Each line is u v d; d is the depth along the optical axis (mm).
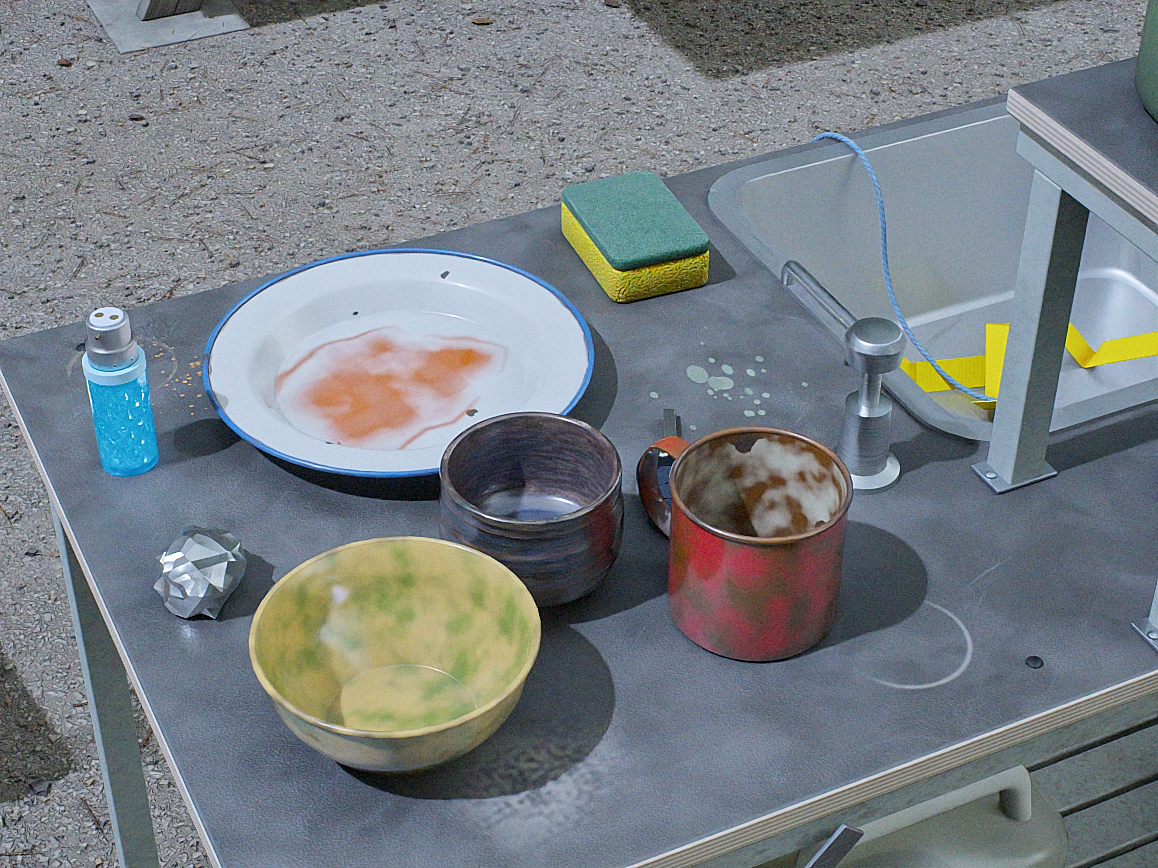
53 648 2245
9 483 2470
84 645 1352
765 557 971
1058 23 3448
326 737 907
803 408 1179
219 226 2929
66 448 1146
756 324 1246
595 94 3244
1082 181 990
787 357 1219
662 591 1055
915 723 982
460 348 1217
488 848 920
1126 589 1059
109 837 2034
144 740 2134
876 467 1117
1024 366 1077
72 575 1315
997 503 1113
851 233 1435
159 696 994
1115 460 1143
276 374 1196
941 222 1467
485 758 963
